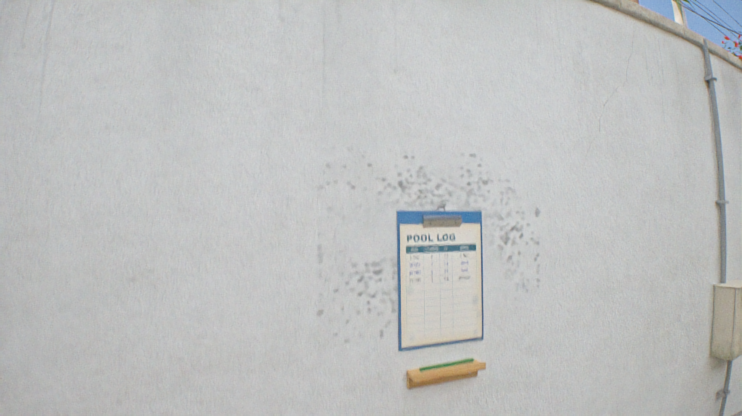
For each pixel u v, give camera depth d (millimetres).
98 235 648
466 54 917
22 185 605
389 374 821
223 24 732
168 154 693
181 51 704
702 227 1237
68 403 614
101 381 637
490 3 949
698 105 1264
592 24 1078
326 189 790
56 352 613
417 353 844
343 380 787
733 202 1334
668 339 1151
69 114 635
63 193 629
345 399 787
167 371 677
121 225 661
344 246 798
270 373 739
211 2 725
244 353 724
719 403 1298
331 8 807
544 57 1002
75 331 627
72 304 627
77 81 641
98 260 646
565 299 994
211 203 715
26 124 609
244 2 746
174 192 694
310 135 783
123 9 669
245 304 729
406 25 865
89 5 648
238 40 741
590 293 1026
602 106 1071
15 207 600
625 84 1114
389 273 829
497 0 958
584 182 1031
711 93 1280
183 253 696
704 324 1234
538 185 974
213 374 704
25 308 599
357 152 815
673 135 1192
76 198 637
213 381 703
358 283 805
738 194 1354
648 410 1114
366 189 819
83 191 641
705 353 1239
